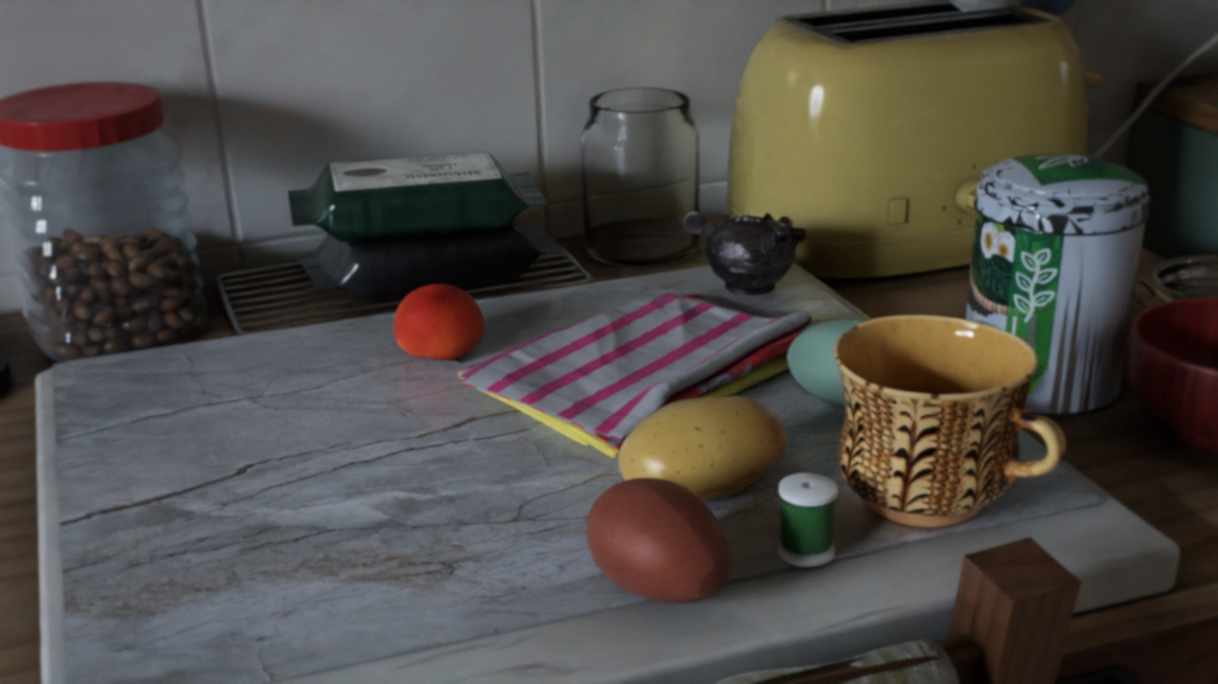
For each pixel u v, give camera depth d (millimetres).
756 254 1025
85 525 786
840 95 1091
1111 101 1405
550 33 1195
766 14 1250
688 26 1231
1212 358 947
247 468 840
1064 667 792
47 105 1017
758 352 912
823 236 1131
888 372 794
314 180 1183
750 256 1025
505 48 1188
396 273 1089
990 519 770
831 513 725
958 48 1103
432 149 1205
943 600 710
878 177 1109
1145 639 803
